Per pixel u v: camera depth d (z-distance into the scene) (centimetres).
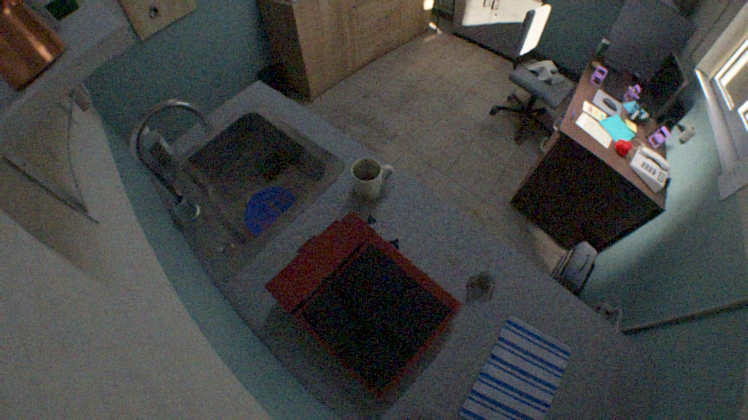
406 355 50.1
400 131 211.0
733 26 69.2
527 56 281.3
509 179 189.6
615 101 129.9
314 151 85.2
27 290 10.9
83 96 46.9
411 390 52.9
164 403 16.8
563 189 135.8
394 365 49.1
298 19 161.5
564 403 48.5
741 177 49.5
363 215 74.5
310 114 94.1
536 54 273.0
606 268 121.5
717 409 26.5
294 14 156.4
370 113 221.1
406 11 241.2
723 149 63.6
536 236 167.2
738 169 51.8
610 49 176.6
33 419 5.9
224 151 96.9
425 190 78.4
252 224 90.3
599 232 133.3
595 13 191.6
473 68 259.2
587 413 46.3
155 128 165.6
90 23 18.6
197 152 87.1
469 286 64.8
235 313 59.4
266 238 70.6
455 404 50.9
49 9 23.5
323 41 192.2
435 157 198.5
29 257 12.8
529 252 161.8
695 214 69.3
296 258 58.6
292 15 158.0
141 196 58.6
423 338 51.8
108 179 42.8
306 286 55.6
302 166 98.3
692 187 77.3
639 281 87.0
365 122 215.8
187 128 190.0
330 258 58.7
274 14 168.8
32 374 7.6
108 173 44.8
